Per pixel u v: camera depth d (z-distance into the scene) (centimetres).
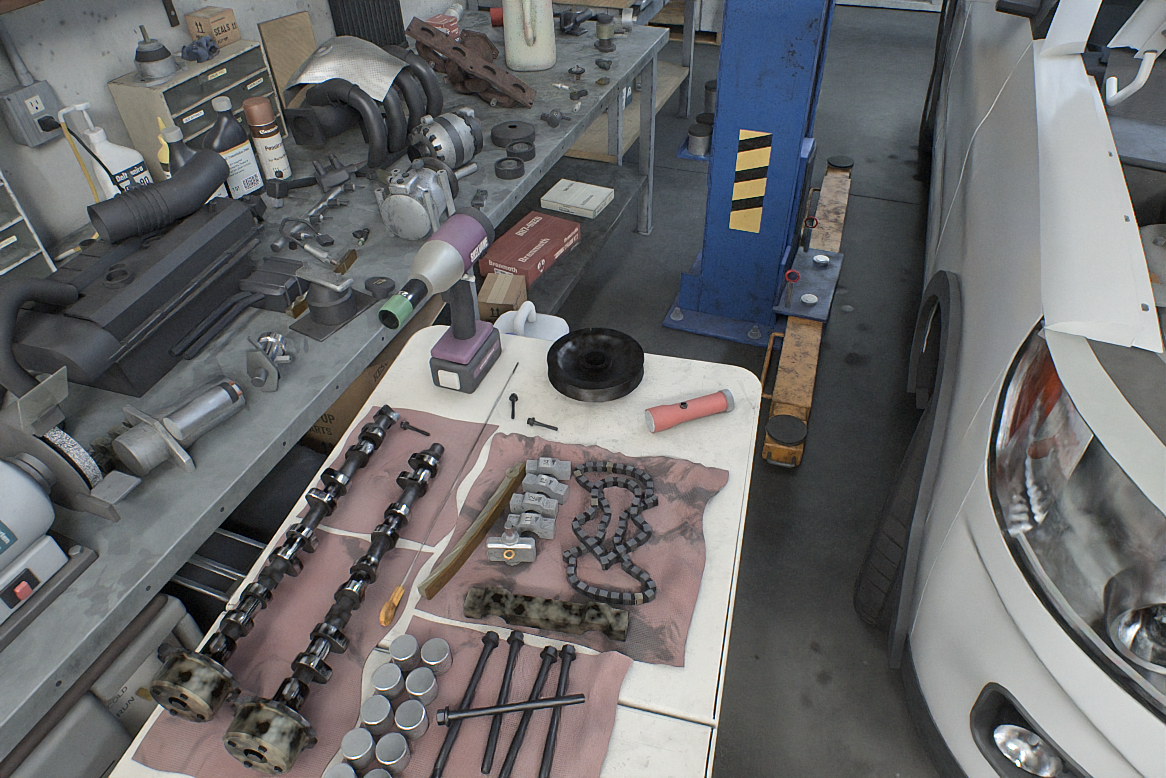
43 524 102.7
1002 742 115.2
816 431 240.5
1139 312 98.6
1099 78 158.1
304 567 99.3
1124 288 101.9
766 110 230.4
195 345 138.4
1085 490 101.8
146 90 178.1
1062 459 101.7
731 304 278.8
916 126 406.1
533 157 203.0
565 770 79.2
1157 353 103.7
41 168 172.1
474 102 233.1
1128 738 92.1
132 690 130.8
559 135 213.6
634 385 120.1
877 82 453.3
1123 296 100.9
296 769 80.4
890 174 366.7
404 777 79.4
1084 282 104.3
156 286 133.2
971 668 118.5
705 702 84.6
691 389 123.0
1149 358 98.6
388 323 102.5
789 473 227.8
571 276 260.5
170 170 168.4
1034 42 166.6
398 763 78.6
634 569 96.1
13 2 136.1
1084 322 99.8
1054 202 120.1
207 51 191.8
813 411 247.2
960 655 121.4
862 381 257.3
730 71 227.1
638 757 80.5
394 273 163.7
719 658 88.5
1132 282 102.4
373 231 177.2
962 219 172.9
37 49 165.5
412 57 205.9
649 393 122.6
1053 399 106.0
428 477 107.3
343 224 180.0
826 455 232.8
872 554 153.3
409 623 92.8
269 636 92.1
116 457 124.5
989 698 116.8
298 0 231.9
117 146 172.1
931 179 280.0
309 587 97.1
